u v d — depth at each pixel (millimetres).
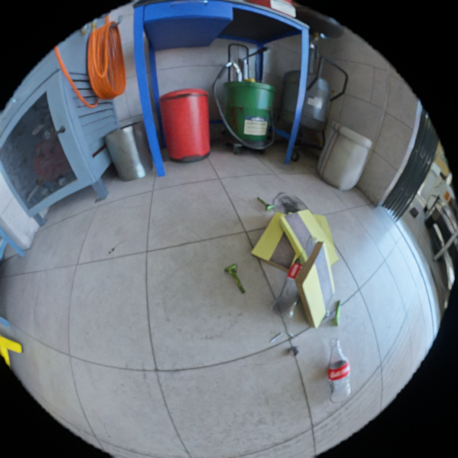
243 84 409
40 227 450
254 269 326
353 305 233
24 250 334
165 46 276
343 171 463
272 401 132
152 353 207
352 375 110
